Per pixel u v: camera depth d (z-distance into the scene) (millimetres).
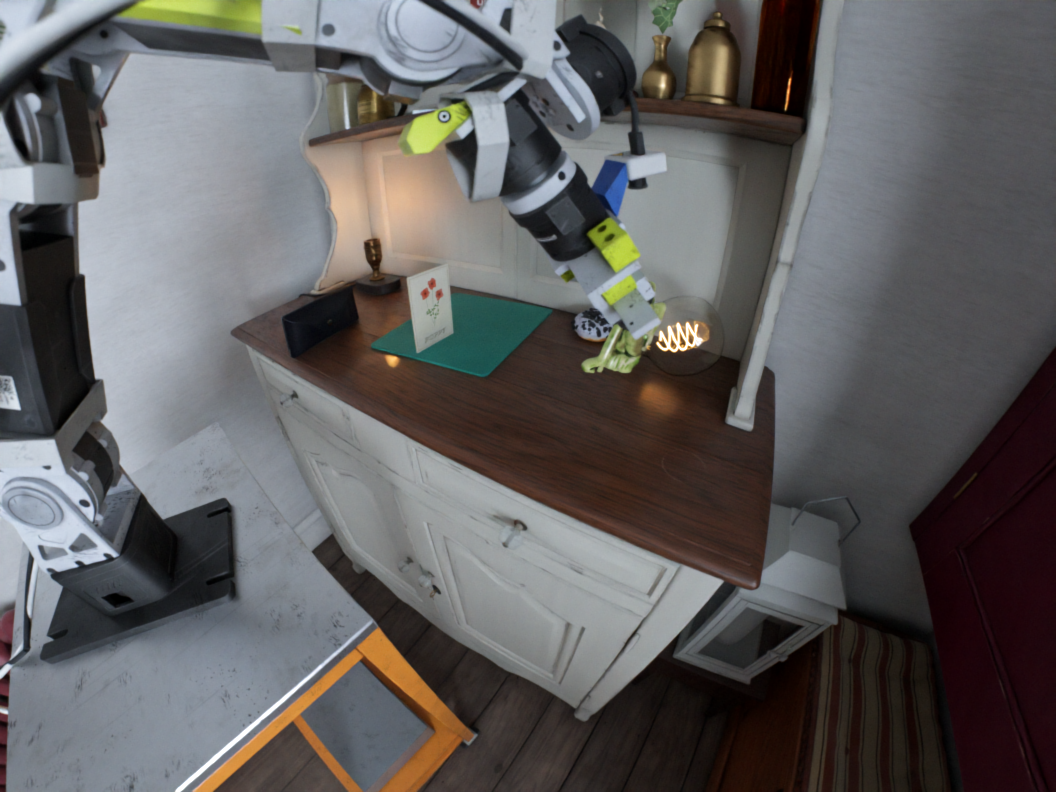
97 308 554
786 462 647
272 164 802
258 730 183
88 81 113
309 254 1018
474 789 723
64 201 109
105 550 187
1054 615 203
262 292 928
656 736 825
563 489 371
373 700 687
